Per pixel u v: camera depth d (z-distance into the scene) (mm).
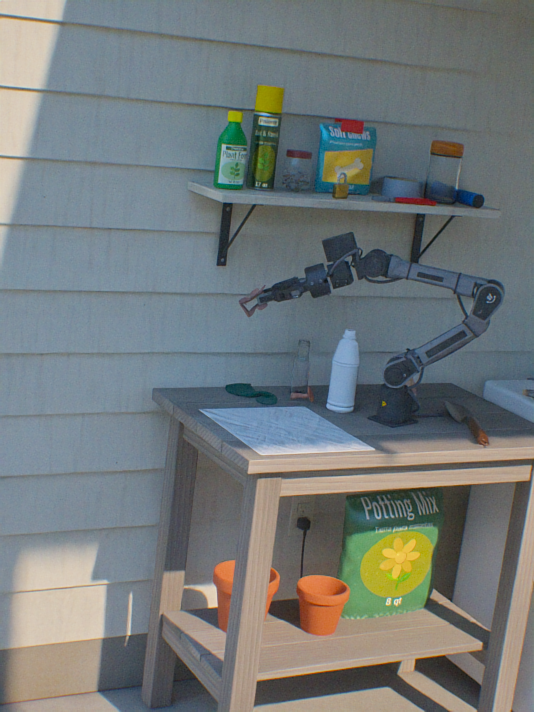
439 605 3407
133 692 3311
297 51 3090
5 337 2936
